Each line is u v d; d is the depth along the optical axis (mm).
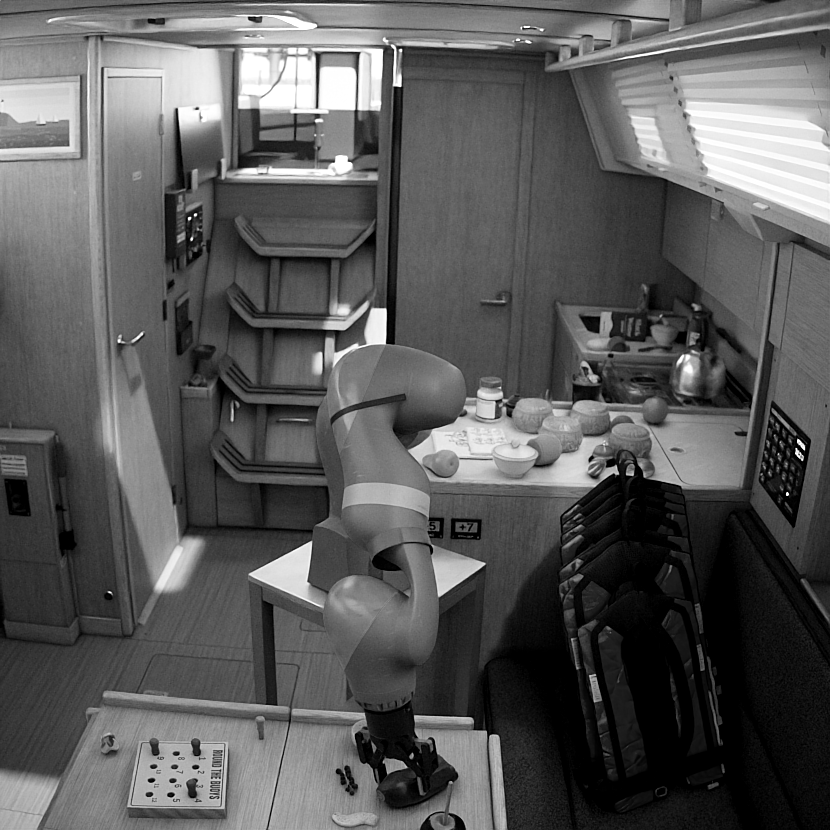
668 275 4104
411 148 3947
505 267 4107
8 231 2699
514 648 2396
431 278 4126
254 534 3939
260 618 2065
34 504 2894
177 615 3299
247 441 3945
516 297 4139
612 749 1830
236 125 4470
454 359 4242
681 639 1938
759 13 840
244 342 4063
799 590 1860
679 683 1907
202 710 1671
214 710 1671
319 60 5674
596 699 1850
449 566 2125
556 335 4161
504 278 4122
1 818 2227
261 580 2029
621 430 2458
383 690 1385
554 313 4167
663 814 1793
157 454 3458
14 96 2563
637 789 1816
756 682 1892
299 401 3869
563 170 3966
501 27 2249
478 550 2305
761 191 1715
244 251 4179
